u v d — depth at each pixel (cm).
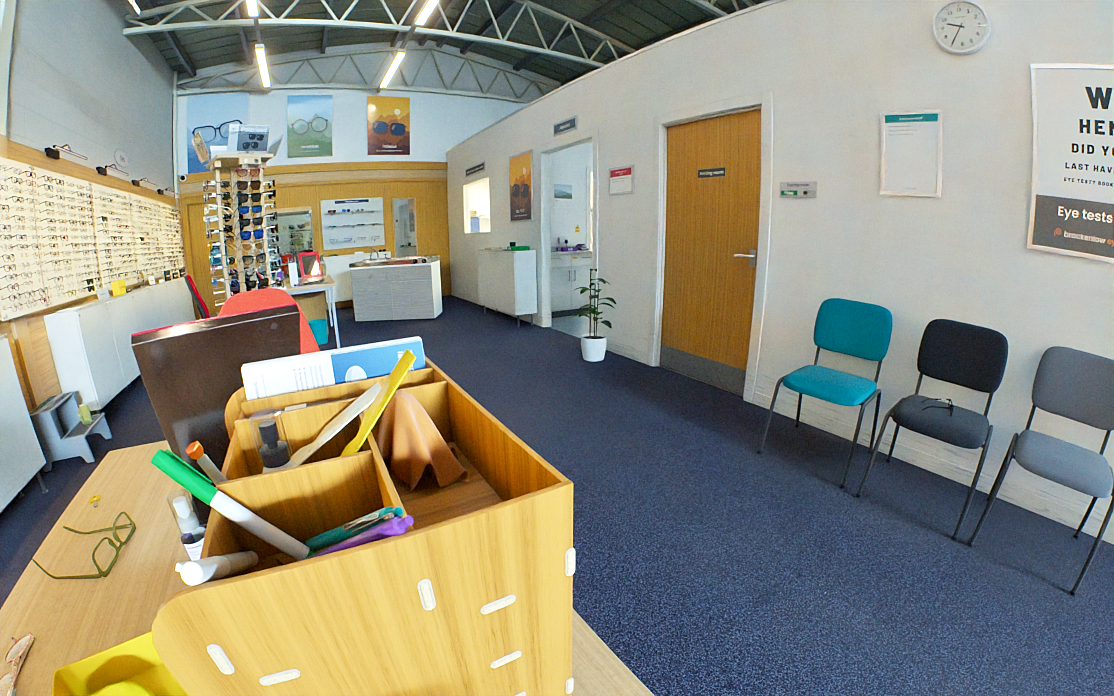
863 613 110.8
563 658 30.2
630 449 230.9
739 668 100.0
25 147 145.7
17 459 119.1
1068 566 99.6
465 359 397.1
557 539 26.1
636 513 175.8
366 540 21.2
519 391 317.0
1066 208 111.0
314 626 18.3
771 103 230.2
